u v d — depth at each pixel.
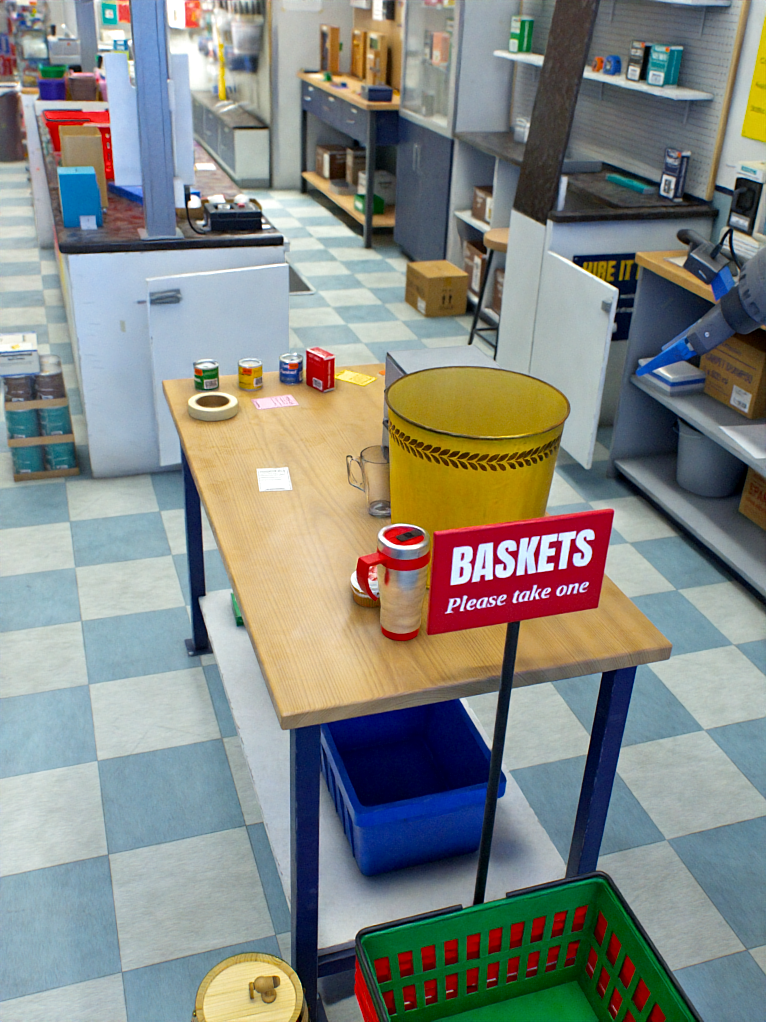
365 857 1.899
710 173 3.937
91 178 3.397
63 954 1.963
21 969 1.931
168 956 1.969
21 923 2.021
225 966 1.673
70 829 2.239
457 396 1.816
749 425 3.302
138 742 2.490
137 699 2.631
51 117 4.216
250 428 2.266
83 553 3.244
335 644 1.575
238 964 1.683
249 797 2.345
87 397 3.541
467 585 1.343
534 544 1.346
